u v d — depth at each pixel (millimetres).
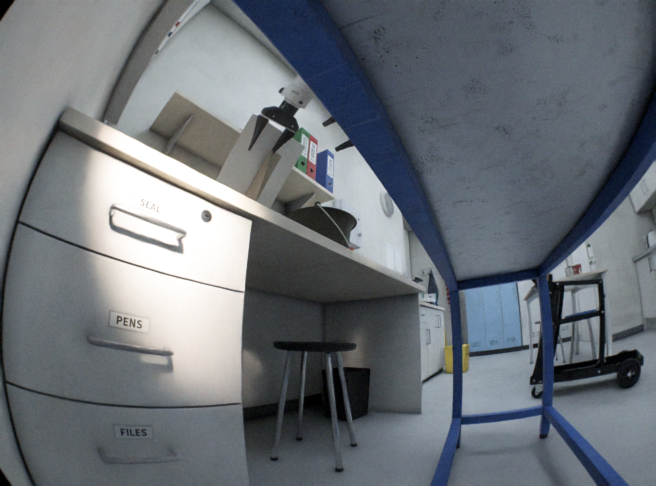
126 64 413
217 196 441
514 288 3661
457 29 128
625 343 1378
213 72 1248
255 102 1552
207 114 897
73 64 128
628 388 568
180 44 1018
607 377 854
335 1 115
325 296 1514
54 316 174
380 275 1017
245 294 1262
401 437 909
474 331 3835
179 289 365
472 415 745
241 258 490
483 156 264
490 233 483
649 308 1367
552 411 550
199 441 307
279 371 1327
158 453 237
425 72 170
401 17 126
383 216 3053
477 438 759
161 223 323
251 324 1251
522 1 90
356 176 2646
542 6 87
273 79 1747
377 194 3030
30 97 72
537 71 144
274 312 1403
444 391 1694
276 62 1807
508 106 189
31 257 153
